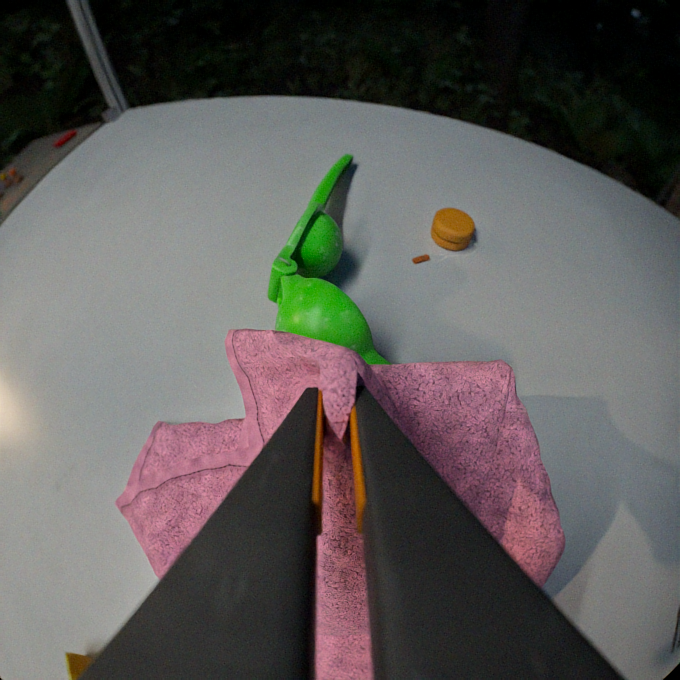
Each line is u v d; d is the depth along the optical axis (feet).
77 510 0.526
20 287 0.870
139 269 0.842
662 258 0.817
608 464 0.528
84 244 0.931
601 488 0.506
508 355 0.670
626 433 0.554
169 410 0.642
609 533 0.454
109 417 0.635
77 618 0.395
